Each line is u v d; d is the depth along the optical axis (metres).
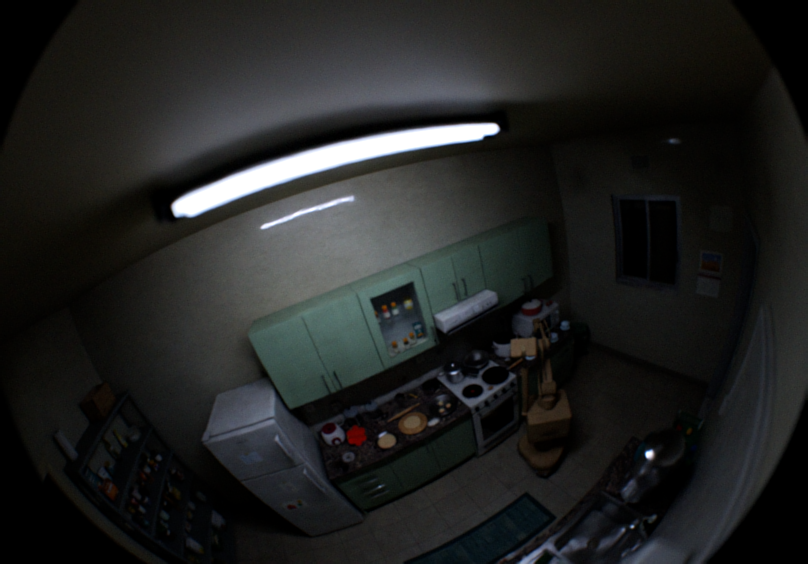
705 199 1.278
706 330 1.470
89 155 0.164
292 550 1.357
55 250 0.251
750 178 0.537
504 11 0.243
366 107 0.586
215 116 0.334
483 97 0.692
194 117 0.297
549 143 2.721
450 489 1.968
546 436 1.663
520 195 2.722
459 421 2.021
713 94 0.349
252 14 0.154
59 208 0.172
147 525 0.495
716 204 1.166
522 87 0.623
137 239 0.802
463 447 2.117
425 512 1.766
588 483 1.442
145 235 0.828
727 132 0.766
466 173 2.398
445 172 2.306
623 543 0.436
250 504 1.865
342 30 0.248
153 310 1.437
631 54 0.315
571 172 2.748
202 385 1.658
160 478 1.060
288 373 1.652
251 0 0.132
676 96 0.540
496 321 2.793
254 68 0.260
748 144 0.421
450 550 1.300
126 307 1.309
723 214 1.111
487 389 2.159
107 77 0.088
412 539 1.488
